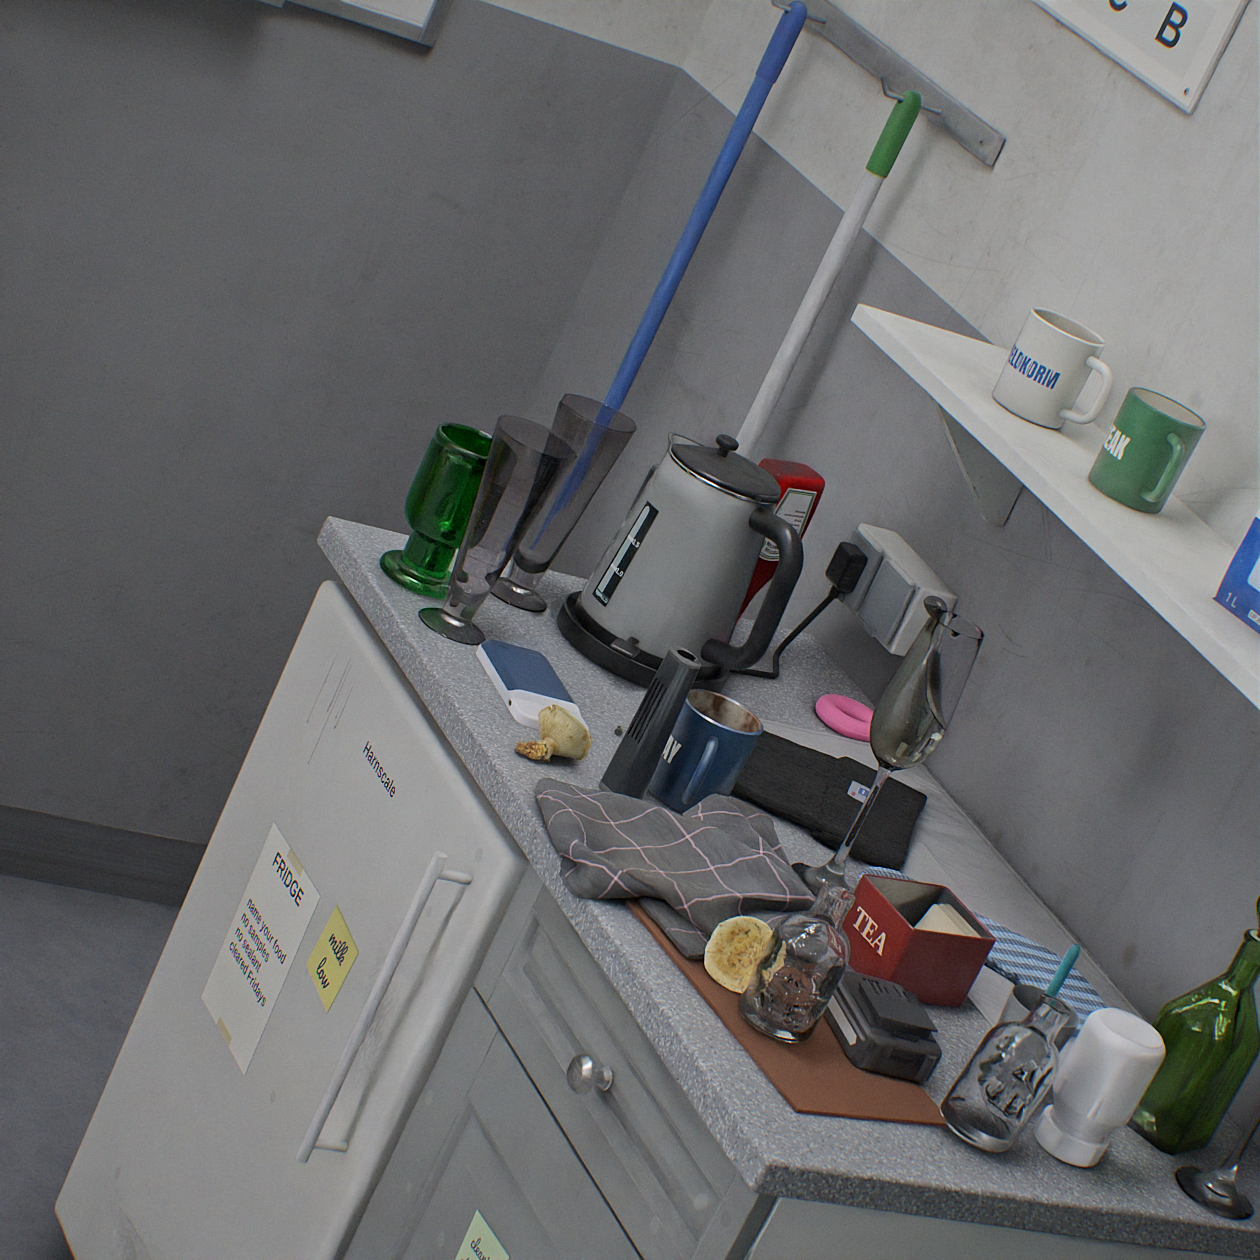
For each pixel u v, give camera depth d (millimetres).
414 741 3263
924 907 3086
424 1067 3146
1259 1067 3069
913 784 3507
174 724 4495
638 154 4351
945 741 3566
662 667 3107
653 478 3440
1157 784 3269
